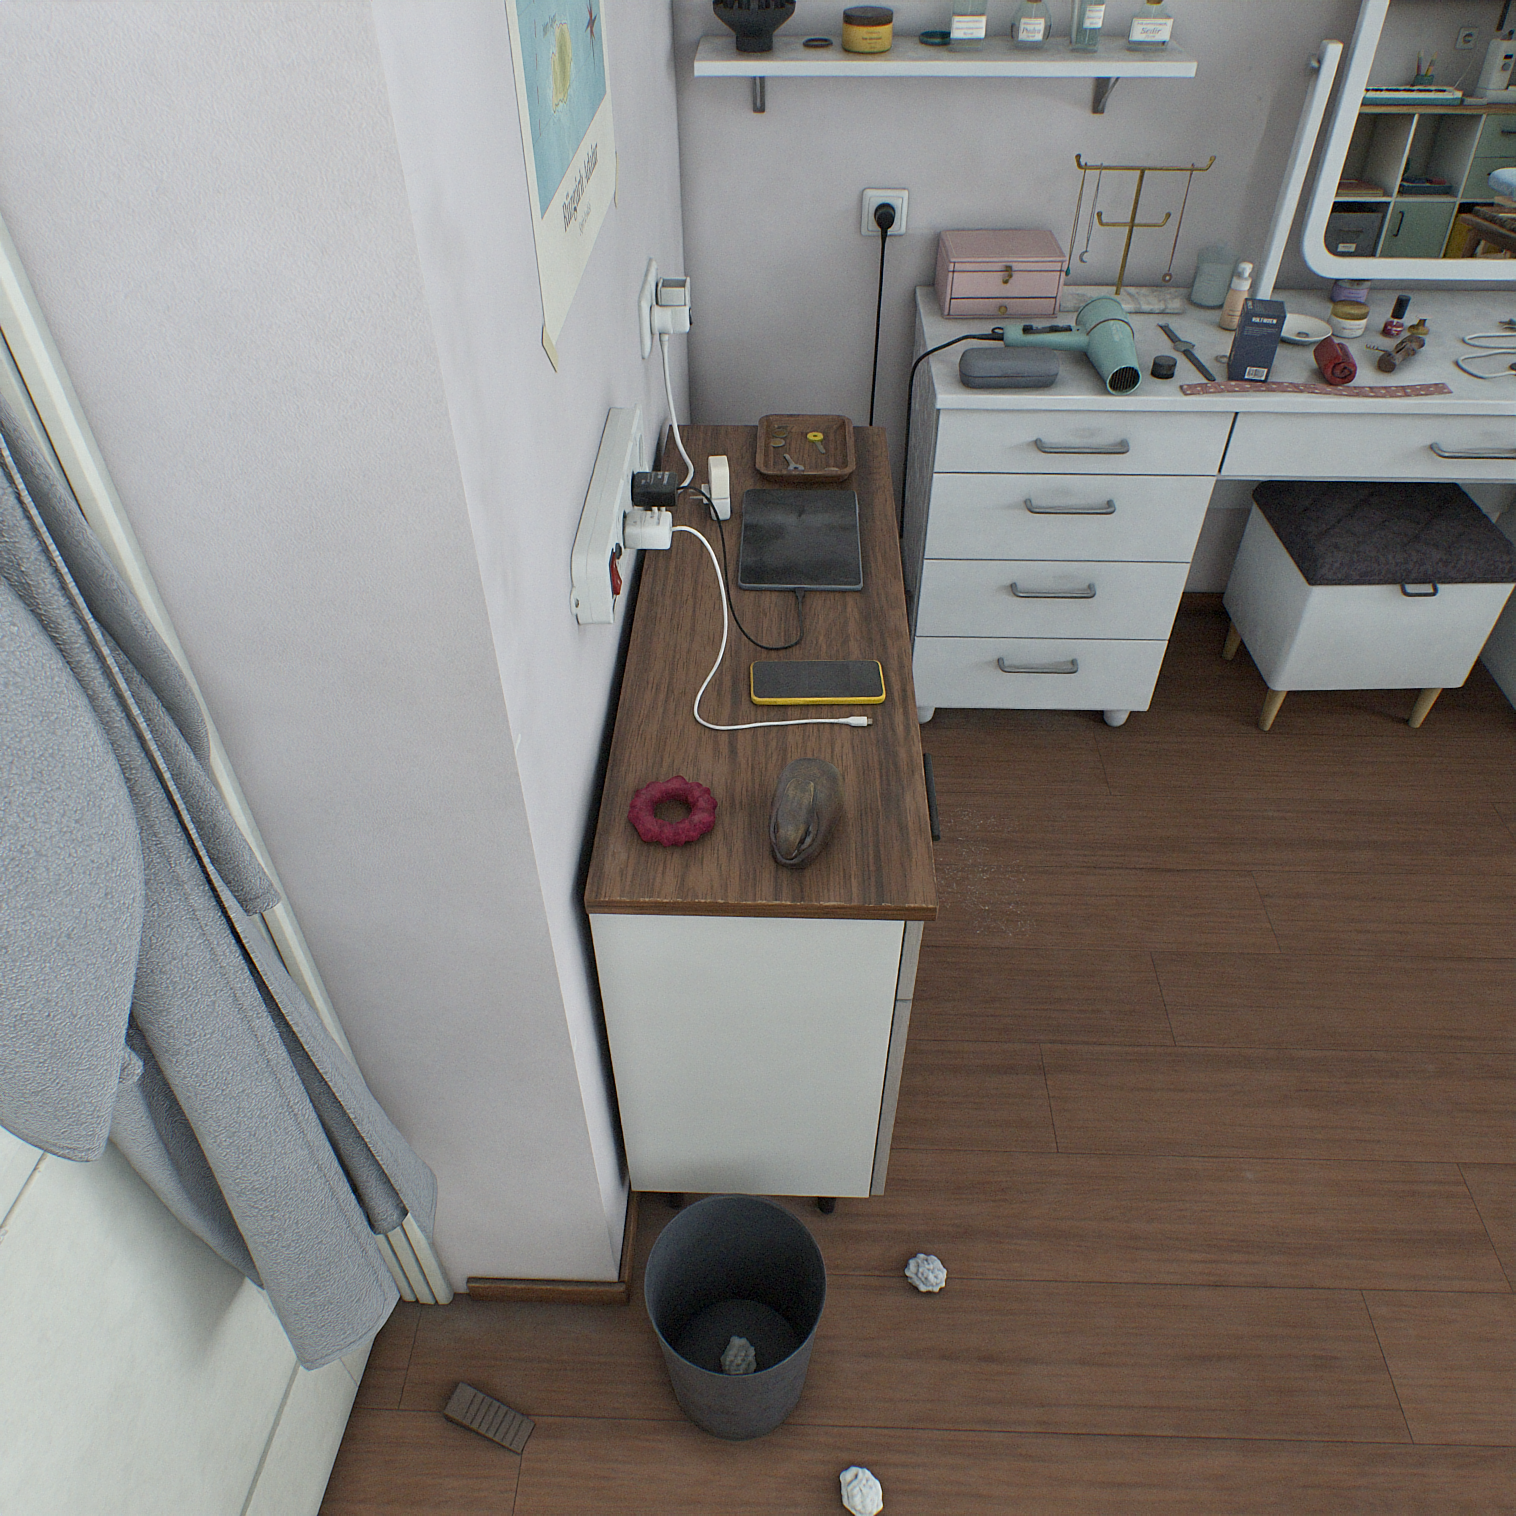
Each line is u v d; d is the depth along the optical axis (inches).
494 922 41.69
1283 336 79.99
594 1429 58.42
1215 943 80.57
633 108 59.73
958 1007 76.87
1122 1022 75.90
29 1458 34.44
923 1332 61.75
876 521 65.64
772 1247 58.55
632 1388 59.82
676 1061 53.72
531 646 38.11
